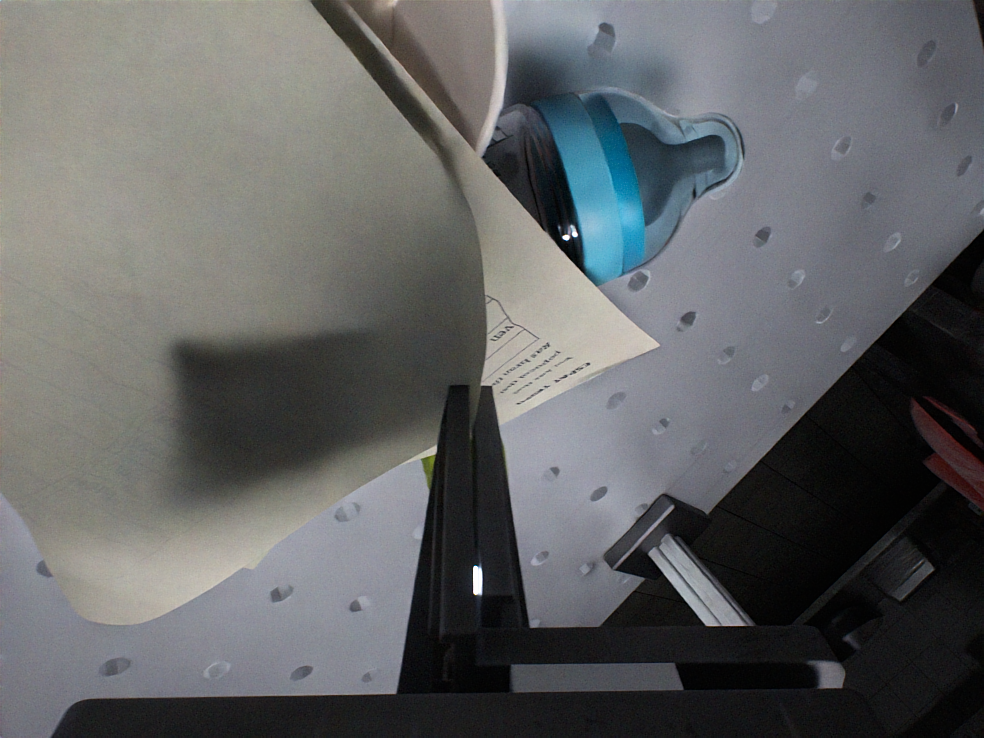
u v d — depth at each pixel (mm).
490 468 136
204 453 173
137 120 118
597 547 472
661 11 260
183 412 163
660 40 267
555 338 219
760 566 2932
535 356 224
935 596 3273
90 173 121
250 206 138
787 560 3040
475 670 99
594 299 211
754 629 107
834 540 3174
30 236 125
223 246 141
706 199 329
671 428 429
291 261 149
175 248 137
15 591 275
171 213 132
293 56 121
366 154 140
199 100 120
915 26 327
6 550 262
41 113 111
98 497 172
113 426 159
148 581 198
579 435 389
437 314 169
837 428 2506
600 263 225
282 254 148
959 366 1032
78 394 151
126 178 124
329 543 344
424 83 204
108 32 107
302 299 157
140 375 153
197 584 204
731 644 104
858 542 3348
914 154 384
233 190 134
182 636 333
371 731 84
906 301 476
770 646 104
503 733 85
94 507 174
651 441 427
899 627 3320
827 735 86
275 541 201
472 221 153
